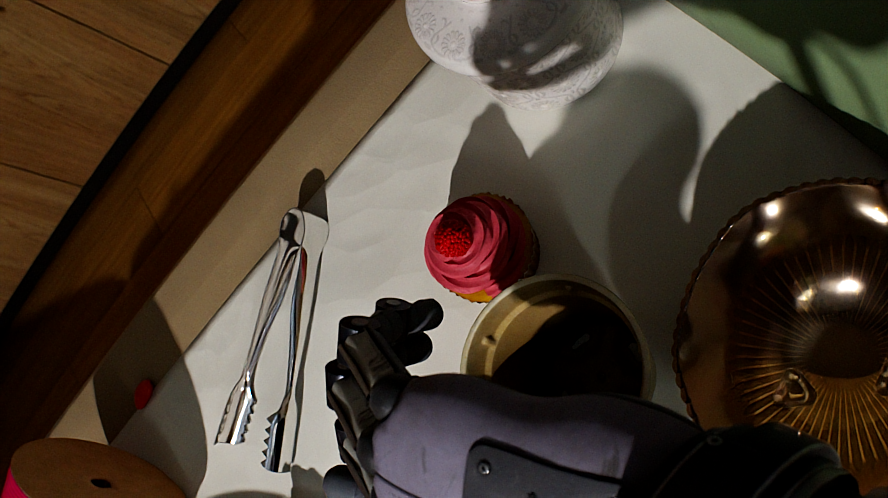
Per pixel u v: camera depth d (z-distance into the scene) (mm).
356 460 222
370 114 526
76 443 546
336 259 516
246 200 574
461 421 173
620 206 420
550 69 400
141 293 1649
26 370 1852
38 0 1291
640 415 159
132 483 526
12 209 1593
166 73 1684
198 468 548
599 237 423
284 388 518
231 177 1564
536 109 450
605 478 153
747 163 386
